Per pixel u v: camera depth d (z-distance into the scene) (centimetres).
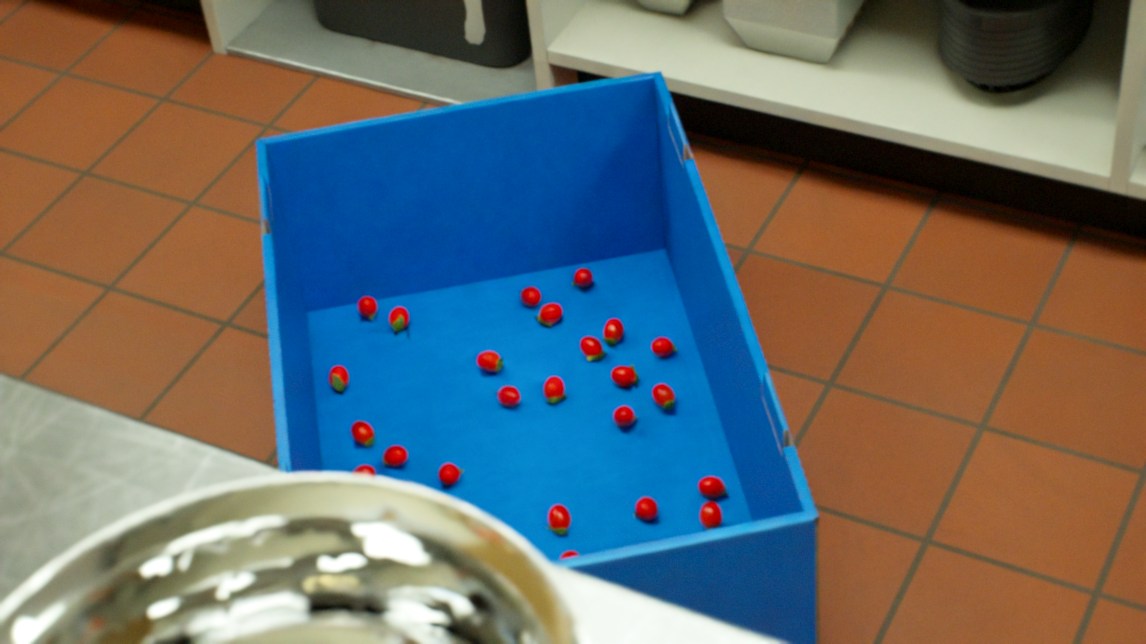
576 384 190.5
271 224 178.4
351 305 202.0
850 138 209.2
